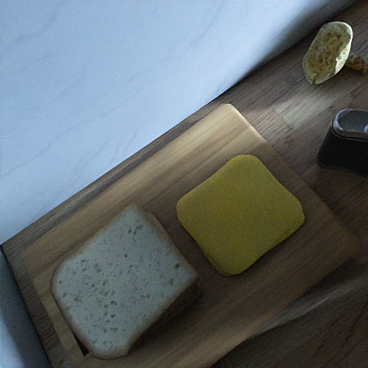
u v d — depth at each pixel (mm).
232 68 360
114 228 305
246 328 294
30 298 355
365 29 388
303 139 359
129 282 288
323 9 370
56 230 355
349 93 366
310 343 298
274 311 294
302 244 308
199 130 363
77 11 211
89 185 385
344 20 396
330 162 324
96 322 282
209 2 267
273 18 331
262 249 308
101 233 306
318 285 311
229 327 297
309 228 311
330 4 370
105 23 229
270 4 312
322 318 302
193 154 355
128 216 307
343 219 326
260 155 342
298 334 301
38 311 349
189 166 352
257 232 313
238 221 320
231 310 301
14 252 375
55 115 270
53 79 241
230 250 312
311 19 372
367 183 333
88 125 302
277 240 310
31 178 315
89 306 287
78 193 385
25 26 200
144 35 256
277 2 315
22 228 376
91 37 231
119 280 290
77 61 240
